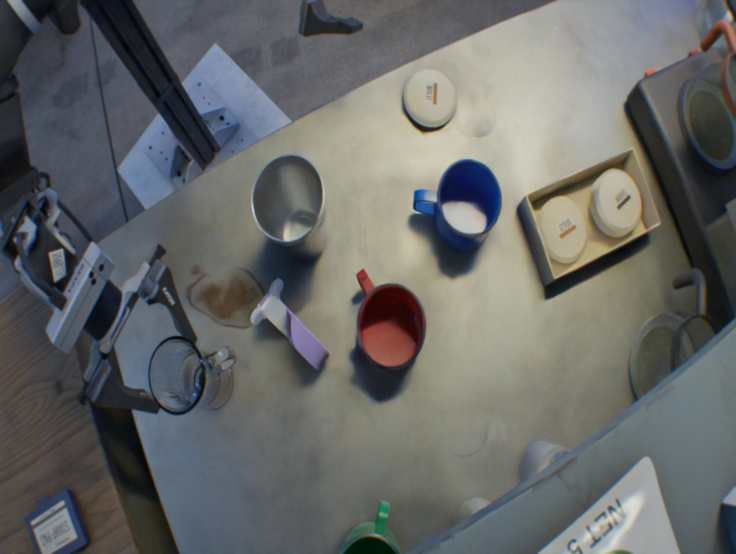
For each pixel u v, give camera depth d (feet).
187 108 3.316
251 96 4.060
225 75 4.090
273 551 2.334
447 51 2.660
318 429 2.412
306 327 2.474
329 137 2.597
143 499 2.663
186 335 1.998
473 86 2.632
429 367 2.447
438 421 2.413
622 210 2.380
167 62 2.805
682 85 2.400
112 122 5.716
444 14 5.851
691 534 0.955
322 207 2.039
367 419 2.417
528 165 2.574
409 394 2.431
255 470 2.387
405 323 2.461
